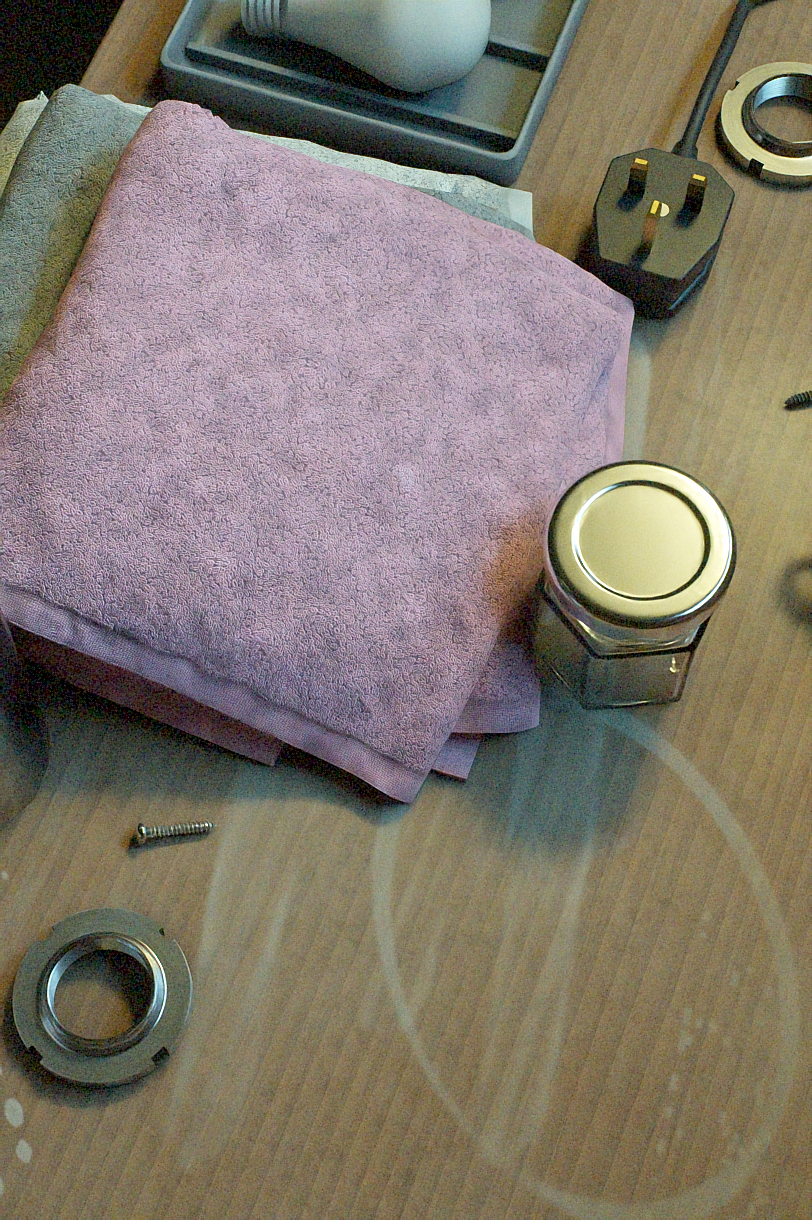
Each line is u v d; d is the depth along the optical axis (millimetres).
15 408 670
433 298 702
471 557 680
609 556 653
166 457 661
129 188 690
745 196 806
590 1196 636
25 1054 655
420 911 677
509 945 672
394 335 692
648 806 693
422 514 680
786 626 723
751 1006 663
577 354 717
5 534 659
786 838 688
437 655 675
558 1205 635
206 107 821
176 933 673
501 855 685
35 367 674
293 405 674
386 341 691
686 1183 638
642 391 766
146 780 697
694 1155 642
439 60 787
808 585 730
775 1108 648
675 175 774
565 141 818
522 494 689
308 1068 654
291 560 665
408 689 676
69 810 692
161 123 696
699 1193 637
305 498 668
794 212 803
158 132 695
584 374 719
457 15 780
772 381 768
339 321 688
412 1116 647
